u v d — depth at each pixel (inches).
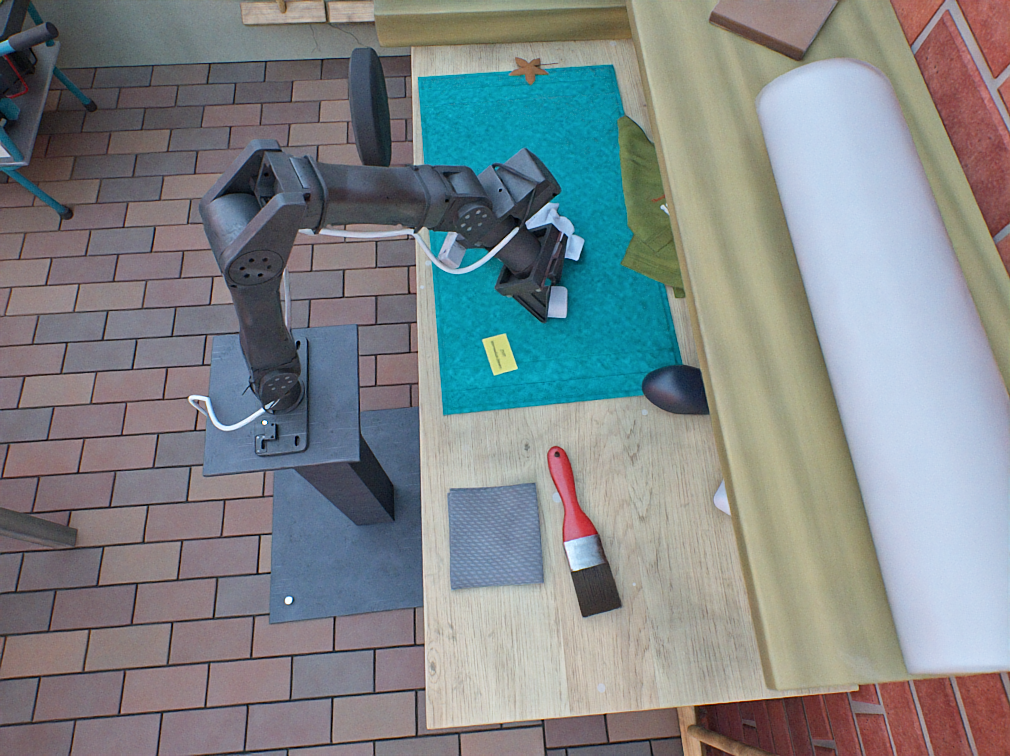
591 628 32.44
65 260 79.94
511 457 35.76
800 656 16.83
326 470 48.02
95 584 65.48
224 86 91.46
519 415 36.72
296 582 65.44
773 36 24.90
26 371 74.14
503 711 30.92
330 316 77.75
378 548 66.91
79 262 79.87
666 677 31.65
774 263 21.48
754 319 20.64
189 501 69.22
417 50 47.50
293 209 24.16
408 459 70.63
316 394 39.46
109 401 72.99
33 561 66.18
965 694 24.93
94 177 84.89
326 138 88.23
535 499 34.18
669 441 36.32
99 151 86.56
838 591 17.48
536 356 37.99
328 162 86.66
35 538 61.35
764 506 18.33
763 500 18.39
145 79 91.66
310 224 26.07
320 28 89.44
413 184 28.24
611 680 31.54
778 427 19.25
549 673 31.60
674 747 60.97
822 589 17.49
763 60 25.06
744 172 22.92
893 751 30.06
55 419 72.04
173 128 88.49
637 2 26.15
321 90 91.53
